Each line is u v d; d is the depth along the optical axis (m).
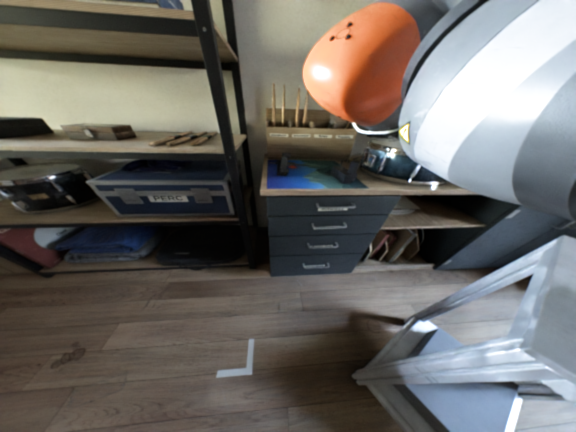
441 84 0.101
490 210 0.881
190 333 0.881
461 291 0.655
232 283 1.138
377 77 0.179
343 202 0.683
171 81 0.818
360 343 0.867
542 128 0.070
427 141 0.119
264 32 0.727
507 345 0.252
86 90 0.819
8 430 0.605
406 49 0.167
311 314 0.982
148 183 0.725
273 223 0.741
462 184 0.123
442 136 0.108
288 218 0.725
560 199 0.080
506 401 0.558
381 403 0.625
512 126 0.078
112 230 1.152
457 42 0.096
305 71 0.211
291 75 0.834
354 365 0.791
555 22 0.069
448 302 0.705
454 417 0.525
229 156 0.637
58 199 0.850
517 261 0.514
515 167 0.084
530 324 0.255
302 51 0.777
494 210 0.865
